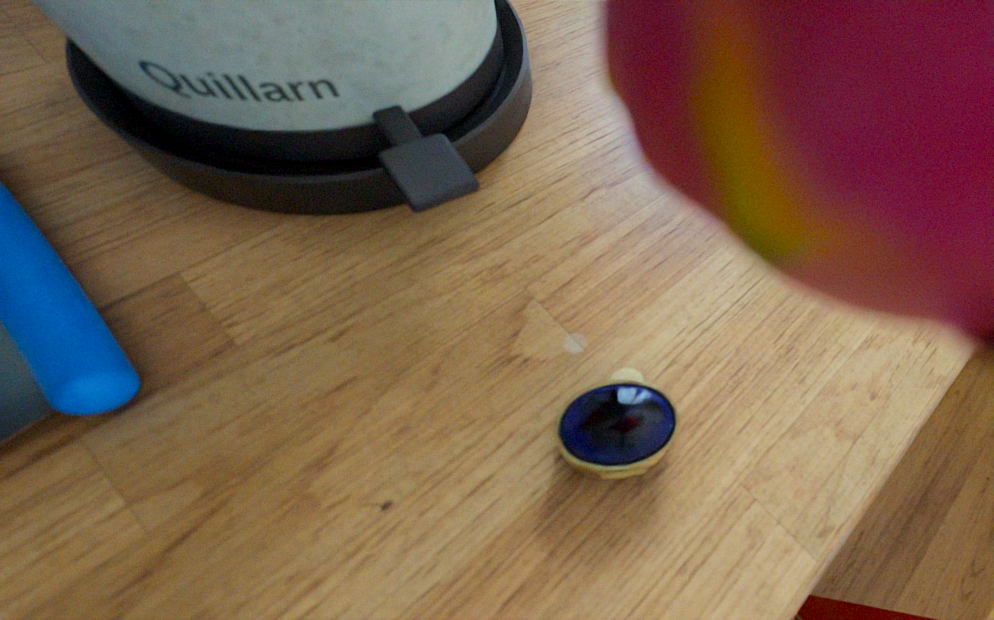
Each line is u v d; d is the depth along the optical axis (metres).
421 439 0.176
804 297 0.242
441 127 0.210
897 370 0.235
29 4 0.216
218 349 0.174
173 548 0.149
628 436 0.170
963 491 1.211
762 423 0.208
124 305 0.174
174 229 0.189
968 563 1.135
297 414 0.171
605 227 0.233
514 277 0.212
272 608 0.148
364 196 0.200
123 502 0.151
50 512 0.146
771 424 0.209
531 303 0.208
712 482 0.193
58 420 0.156
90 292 0.173
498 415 0.186
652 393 0.182
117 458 0.155
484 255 0.213
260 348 0.178
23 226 0.166
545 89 0.262
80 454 0.153
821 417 0.216
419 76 0.187
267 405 0.170
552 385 0.195
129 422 0.160
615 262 0.226
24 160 0.187
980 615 1.090
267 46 0.152
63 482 0.149
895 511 1.150
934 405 0.232
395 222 0.210
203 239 0.189
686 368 0.211
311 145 0.185
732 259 0.242
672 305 0.223
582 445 0.167
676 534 0.182
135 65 0.154
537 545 0.170
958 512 1.184
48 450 0.152
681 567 0.177
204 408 0.166
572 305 0.212
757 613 0.177
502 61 0.237
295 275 0.191
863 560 1.085
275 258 0.192
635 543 0.177
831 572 1.058
